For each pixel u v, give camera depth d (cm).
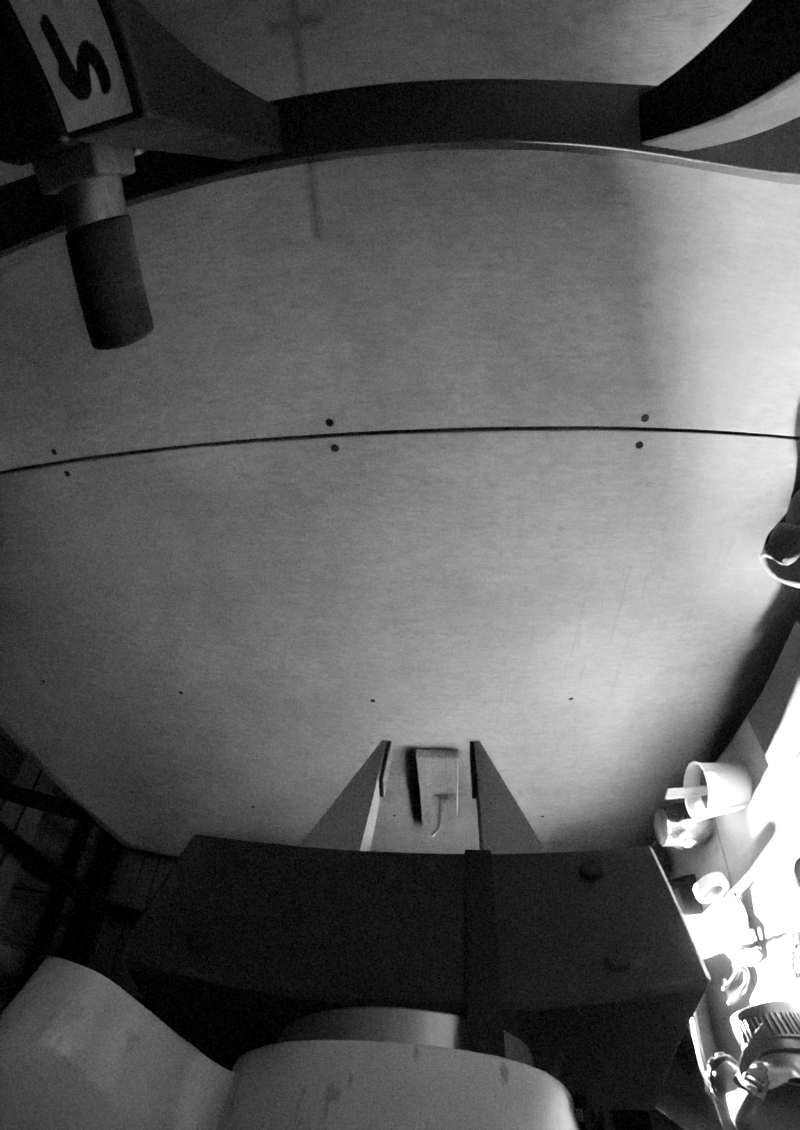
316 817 101.6
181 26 24.5
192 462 49.3
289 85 27.2
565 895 10.8
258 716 77.8
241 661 69.1
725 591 55.7
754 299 34.9
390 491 50.3
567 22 23.6
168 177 23.0
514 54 25.1
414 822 99.8
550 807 92.8
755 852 57.1
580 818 96.0
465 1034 7.6
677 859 82.6
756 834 57.8
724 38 12.9
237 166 22.9
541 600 58.4
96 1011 6.2
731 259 33.1
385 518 52.5
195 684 73.6
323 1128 5.2
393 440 46.8
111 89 9.8
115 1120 5.5
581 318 38.3
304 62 26.0
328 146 22.3
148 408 45.6
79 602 64.0
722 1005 55.3
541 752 79.6
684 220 31.8
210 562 57.8
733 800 60.9
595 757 80.2
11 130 10.4
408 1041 7.2
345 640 64.8
